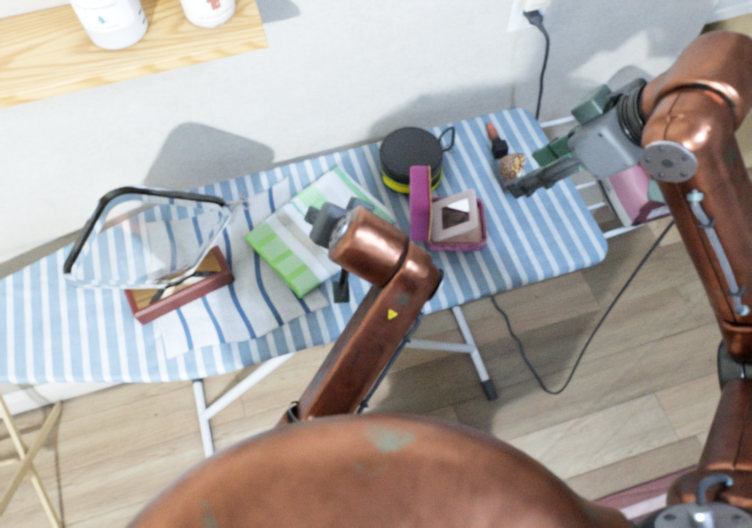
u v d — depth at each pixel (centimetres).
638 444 173.5
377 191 111.7
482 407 179.6
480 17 102.8
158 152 107.5
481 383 181.8
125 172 109.3
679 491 46.7
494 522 33.9
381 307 69.8
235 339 98.0
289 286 102.5
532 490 35.3
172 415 180.3
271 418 179.3
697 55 52.4
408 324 71.4
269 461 36.3
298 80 102.7
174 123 102.7
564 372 184.2
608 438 174.5
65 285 103.6
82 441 177.2
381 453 36.2
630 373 183.6
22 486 171.4
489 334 190.7
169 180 114.7
